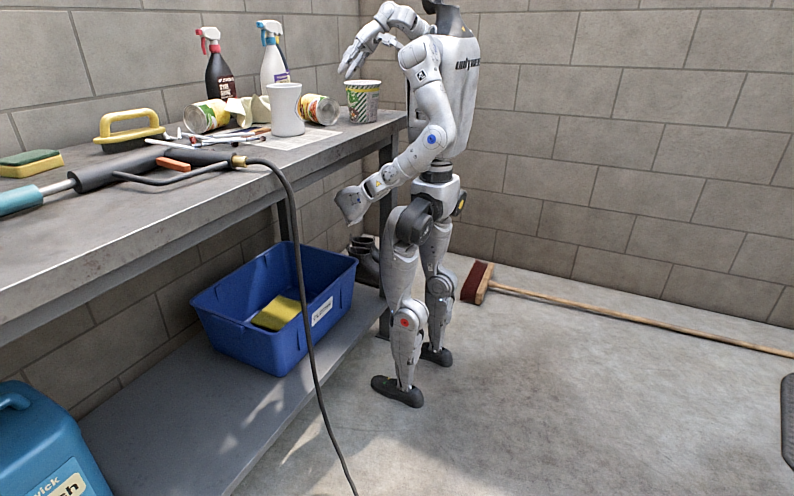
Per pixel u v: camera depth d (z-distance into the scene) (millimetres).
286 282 1704
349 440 1309
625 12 1556
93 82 1046
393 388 1441
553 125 1845
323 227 2182
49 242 547
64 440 730
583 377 1523
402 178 992
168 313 1417
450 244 2361
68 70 991
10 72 894
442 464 1230
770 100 1467
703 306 1867
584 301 1944
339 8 1884
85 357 1187
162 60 1196
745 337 1698
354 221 1116
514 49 1788
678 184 1713
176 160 813
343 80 2043
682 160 1671
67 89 998
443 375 1548
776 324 1758
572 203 1950
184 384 1257
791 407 1372
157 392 1230
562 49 1704
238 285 1470
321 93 1909
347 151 1028
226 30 1369
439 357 1581
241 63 1457
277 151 932
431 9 970
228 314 1446
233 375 1289
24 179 789
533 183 1996
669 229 1800
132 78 1132
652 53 1571
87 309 1163
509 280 2116
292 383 1257
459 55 943
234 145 966
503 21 1761
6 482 655
